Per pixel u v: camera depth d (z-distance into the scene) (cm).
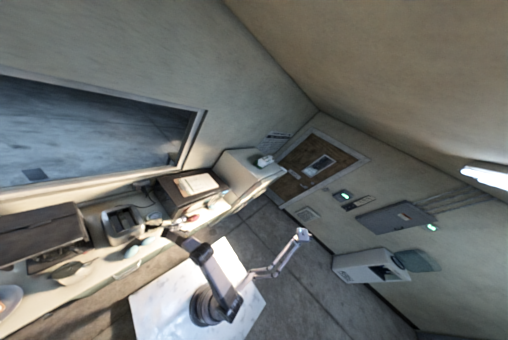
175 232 64.6
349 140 193.2
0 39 30.4
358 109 86.9
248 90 87.1
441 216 158.6
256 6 38.4
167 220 102.0
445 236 160.5
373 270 185.2
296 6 30.6
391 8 20.8
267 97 104.8
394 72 34.6
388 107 58.3
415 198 167.8
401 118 62.7
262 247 201.3
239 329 73.0
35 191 65.0
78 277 59.1
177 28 45.1
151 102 61.9
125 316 103.7
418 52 25.6
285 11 34.1
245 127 123.0
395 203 179.3
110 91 50.5
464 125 41.1
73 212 60.3
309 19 32.4
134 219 80.9
